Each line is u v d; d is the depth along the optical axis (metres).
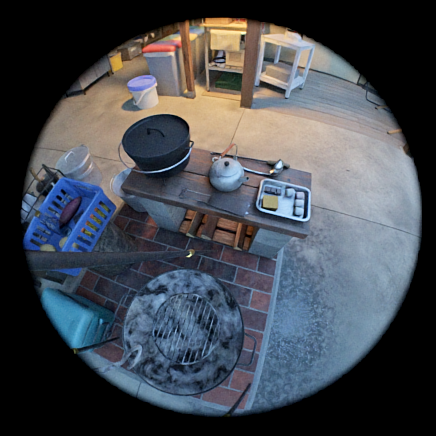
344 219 1.206
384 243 1.116
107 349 0.816
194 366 0.619
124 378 0.757
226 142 1.571
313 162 1.466
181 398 0.727
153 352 0.635
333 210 1.242
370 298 0.948
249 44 1.296
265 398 0.728
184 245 1.102
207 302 0.732
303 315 0.922
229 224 1.123
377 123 1.822
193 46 1.818
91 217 0.696
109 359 0.791
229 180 0.686
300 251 1.097
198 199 0.716
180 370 0.606
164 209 0.867
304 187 0.711
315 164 1.455
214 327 0.706
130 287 0.979
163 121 0.690
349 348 0.823
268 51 2.421
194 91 1.887
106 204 0.710
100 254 0.143
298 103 1.912
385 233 1.152
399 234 1.146
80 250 0.677
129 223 1.173
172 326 0.717
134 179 0.766
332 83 2.272
